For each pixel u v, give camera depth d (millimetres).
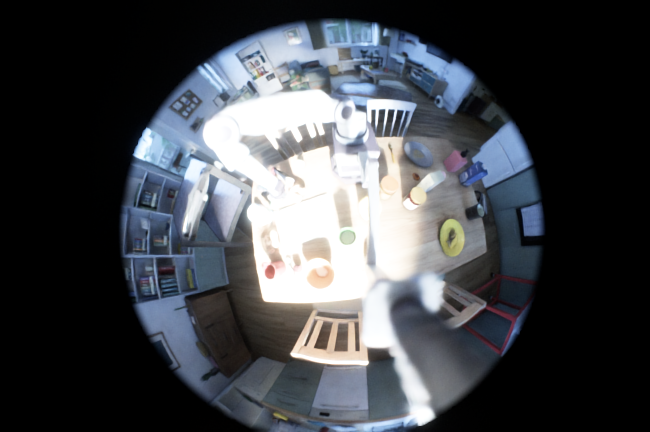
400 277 73
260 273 598
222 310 1121
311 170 608
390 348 1030
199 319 716
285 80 1900
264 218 488
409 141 533
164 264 600
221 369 562
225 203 822
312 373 905
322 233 553
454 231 442
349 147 354
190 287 836
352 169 449
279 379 749
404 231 500
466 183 418
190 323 686
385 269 498
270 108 135
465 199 442
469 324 787
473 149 1024
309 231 564
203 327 712
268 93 2056
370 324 69
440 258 451
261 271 597
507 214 598
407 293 68
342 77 1720
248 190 794
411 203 438
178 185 794
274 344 1284
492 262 838
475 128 990
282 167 645
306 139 1531
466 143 1062
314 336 555
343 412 330
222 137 115
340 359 387
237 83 1322
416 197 403
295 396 524
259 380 730
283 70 1510
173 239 802
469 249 414
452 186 465
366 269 214
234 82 1232
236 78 1134
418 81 1078
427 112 1247
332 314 1217
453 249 431
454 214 453
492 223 895
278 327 1303
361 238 530
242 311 1428
